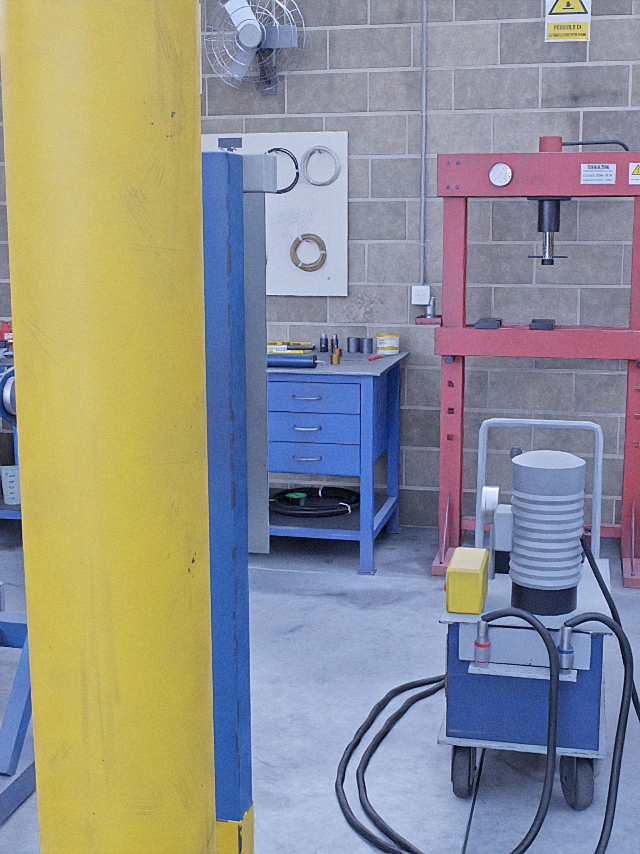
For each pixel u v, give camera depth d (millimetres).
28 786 2955
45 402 1531
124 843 1624
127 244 1487
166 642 1601
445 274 4913
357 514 5149
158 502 1564
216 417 2081
